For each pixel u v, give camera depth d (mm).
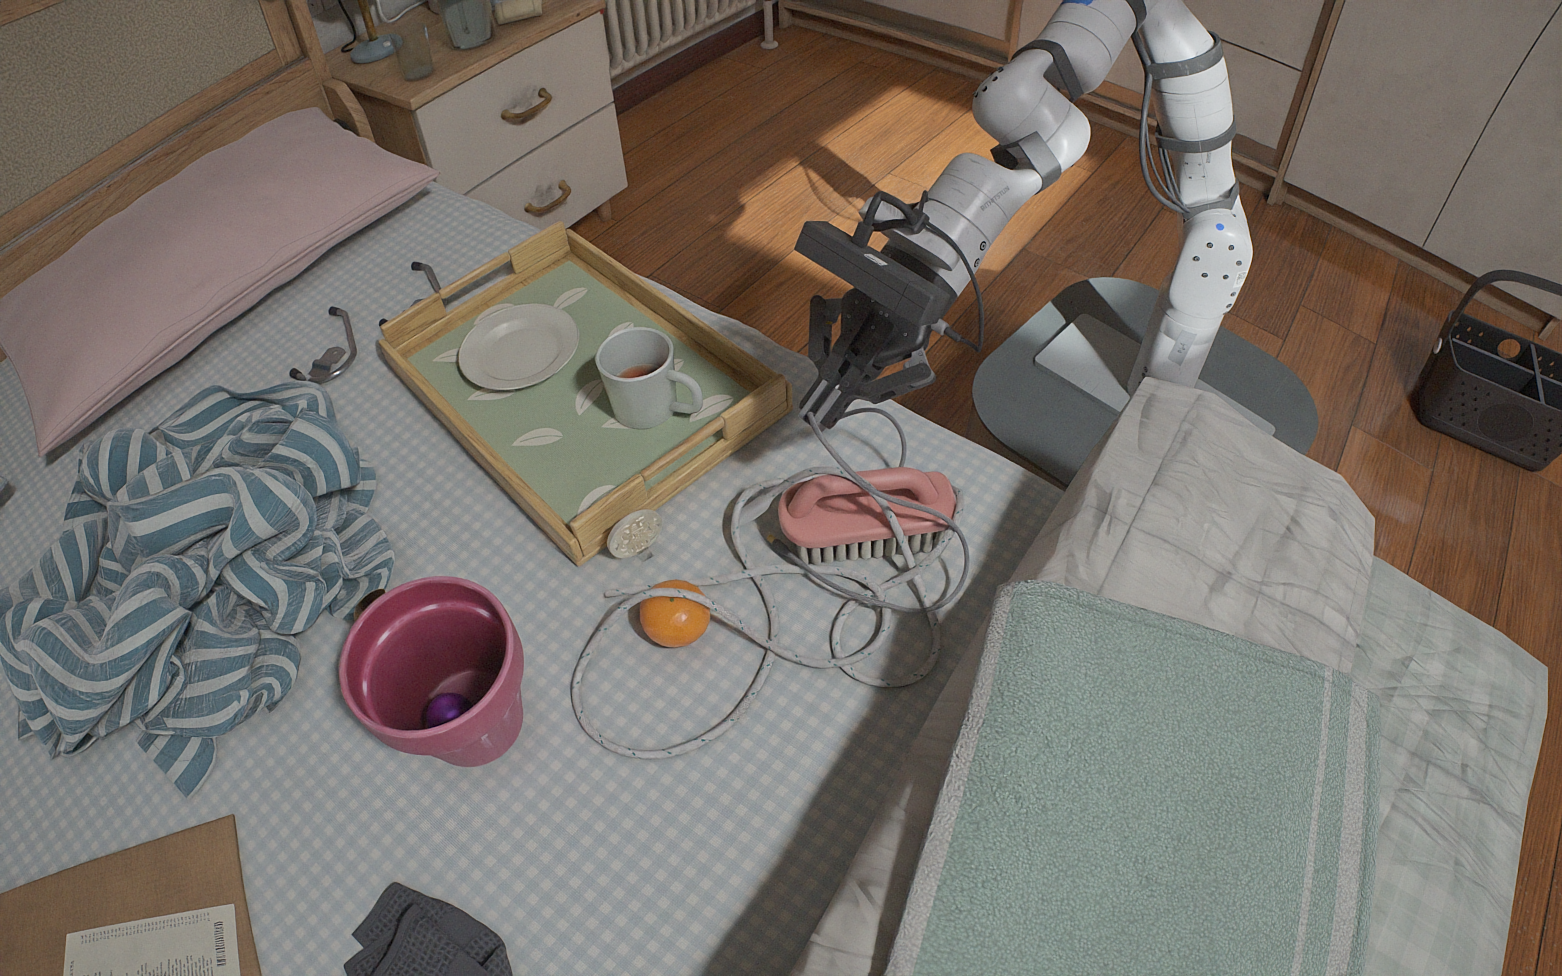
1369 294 1861
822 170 2148
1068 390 1277
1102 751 569
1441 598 731
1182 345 1121
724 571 841
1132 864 531
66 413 912
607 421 943
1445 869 554
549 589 835
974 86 2413
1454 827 579
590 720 755
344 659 648
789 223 2018
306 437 819
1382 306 1836
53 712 620
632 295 1064
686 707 760
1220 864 526
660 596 772
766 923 649
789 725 746
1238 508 703
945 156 2179
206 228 1029
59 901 630
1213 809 549
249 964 610
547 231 1072
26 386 948
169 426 940
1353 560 677
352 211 1115
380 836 688
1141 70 2069
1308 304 1835
